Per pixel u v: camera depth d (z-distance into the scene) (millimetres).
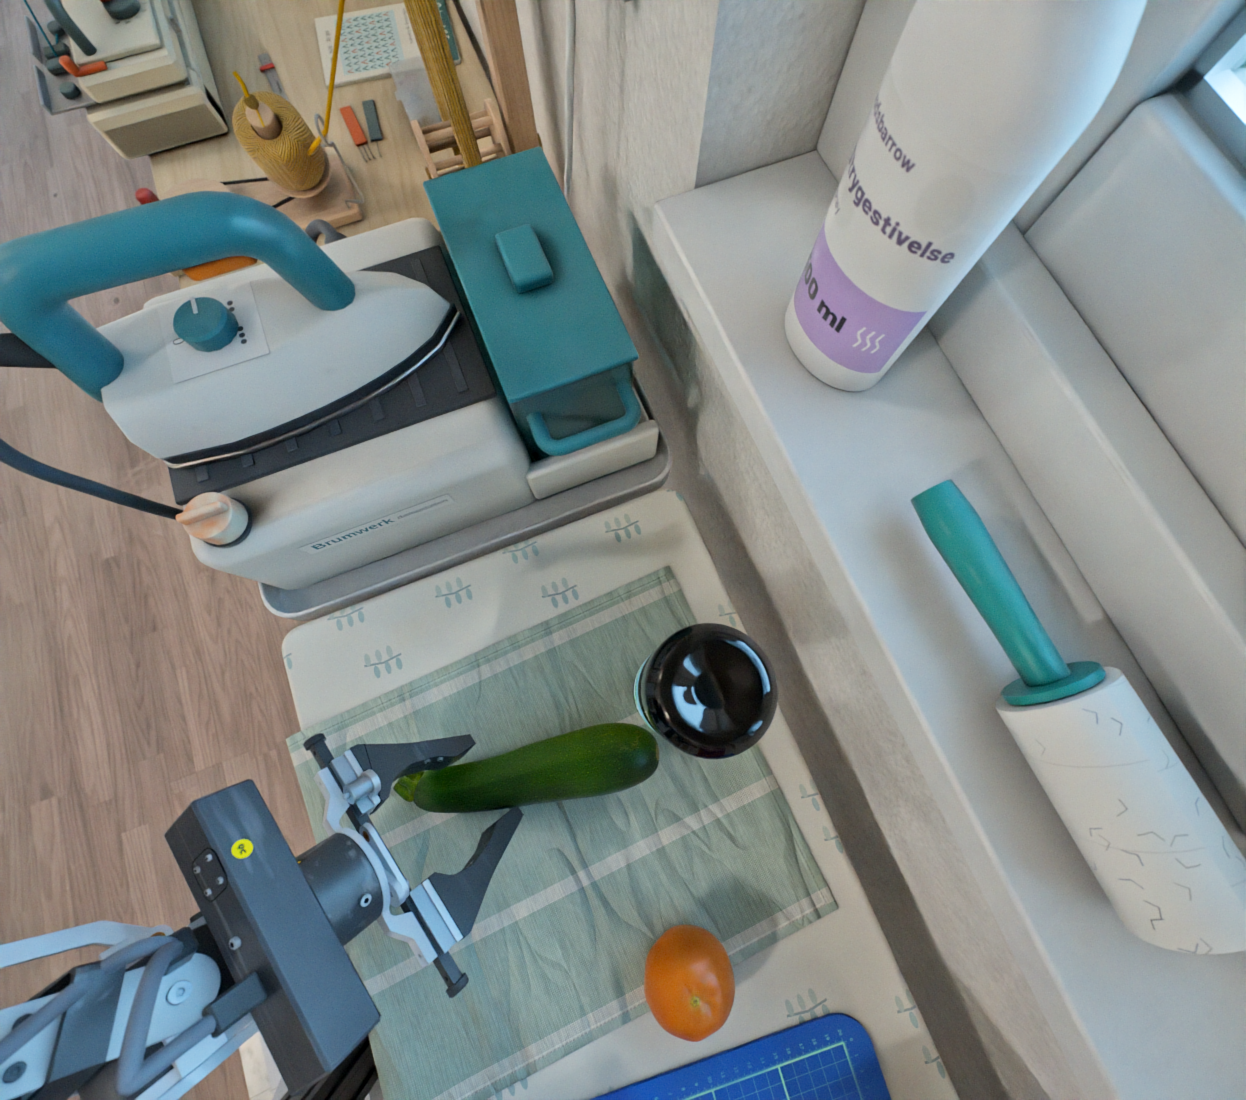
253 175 756
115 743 1269
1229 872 195
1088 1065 229
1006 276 256
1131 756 205
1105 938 233
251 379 340
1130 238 225
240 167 759
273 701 1295
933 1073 371
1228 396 213
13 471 1435
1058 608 268
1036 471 273
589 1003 379
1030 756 231
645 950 387
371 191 750
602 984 381
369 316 353
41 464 348
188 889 1195
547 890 396
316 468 382
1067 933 233
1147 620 247
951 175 177
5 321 278
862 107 291
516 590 452
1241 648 215
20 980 1151
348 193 727
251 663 1316
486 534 501
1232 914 192
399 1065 366
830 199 329
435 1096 363
